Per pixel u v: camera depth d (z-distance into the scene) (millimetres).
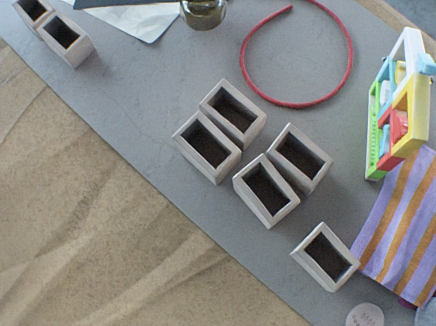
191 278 551
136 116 610
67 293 551
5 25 672
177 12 651
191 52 633
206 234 565
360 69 616
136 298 546
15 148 609
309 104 596
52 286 554
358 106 600
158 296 546
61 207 582
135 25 651
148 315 540
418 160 563
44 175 596
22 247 569
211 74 622
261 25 635
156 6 658
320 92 608
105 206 580
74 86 628
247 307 538
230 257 556
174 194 578
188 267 555
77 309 544
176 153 593
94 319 540
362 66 617
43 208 583
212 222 566
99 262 561
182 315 539
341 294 534
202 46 635
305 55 624
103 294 549
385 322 520
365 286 535
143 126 605
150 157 593
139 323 538
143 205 578
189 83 619
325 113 599
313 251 540
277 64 622
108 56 639
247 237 559
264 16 645
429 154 565
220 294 544
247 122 589
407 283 514
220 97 576
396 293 516
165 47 637
